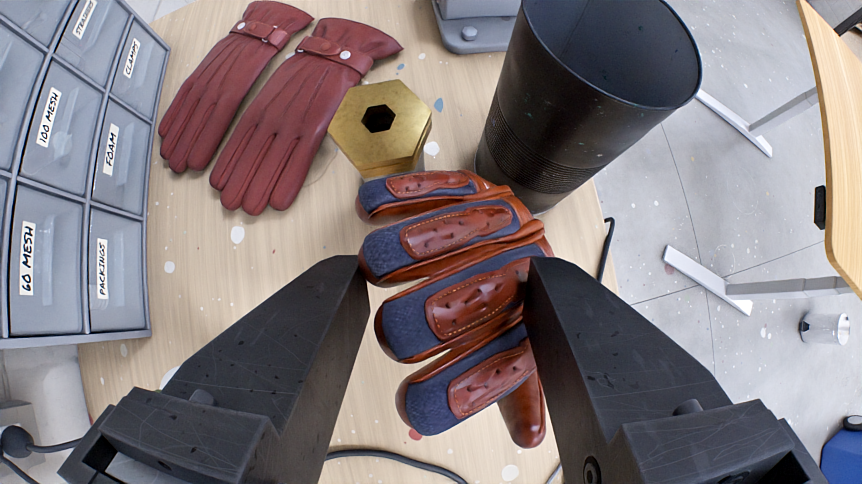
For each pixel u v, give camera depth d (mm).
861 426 857
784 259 1197
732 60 1374
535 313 101
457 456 281
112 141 258
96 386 287
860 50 1536
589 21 171
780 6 1512
